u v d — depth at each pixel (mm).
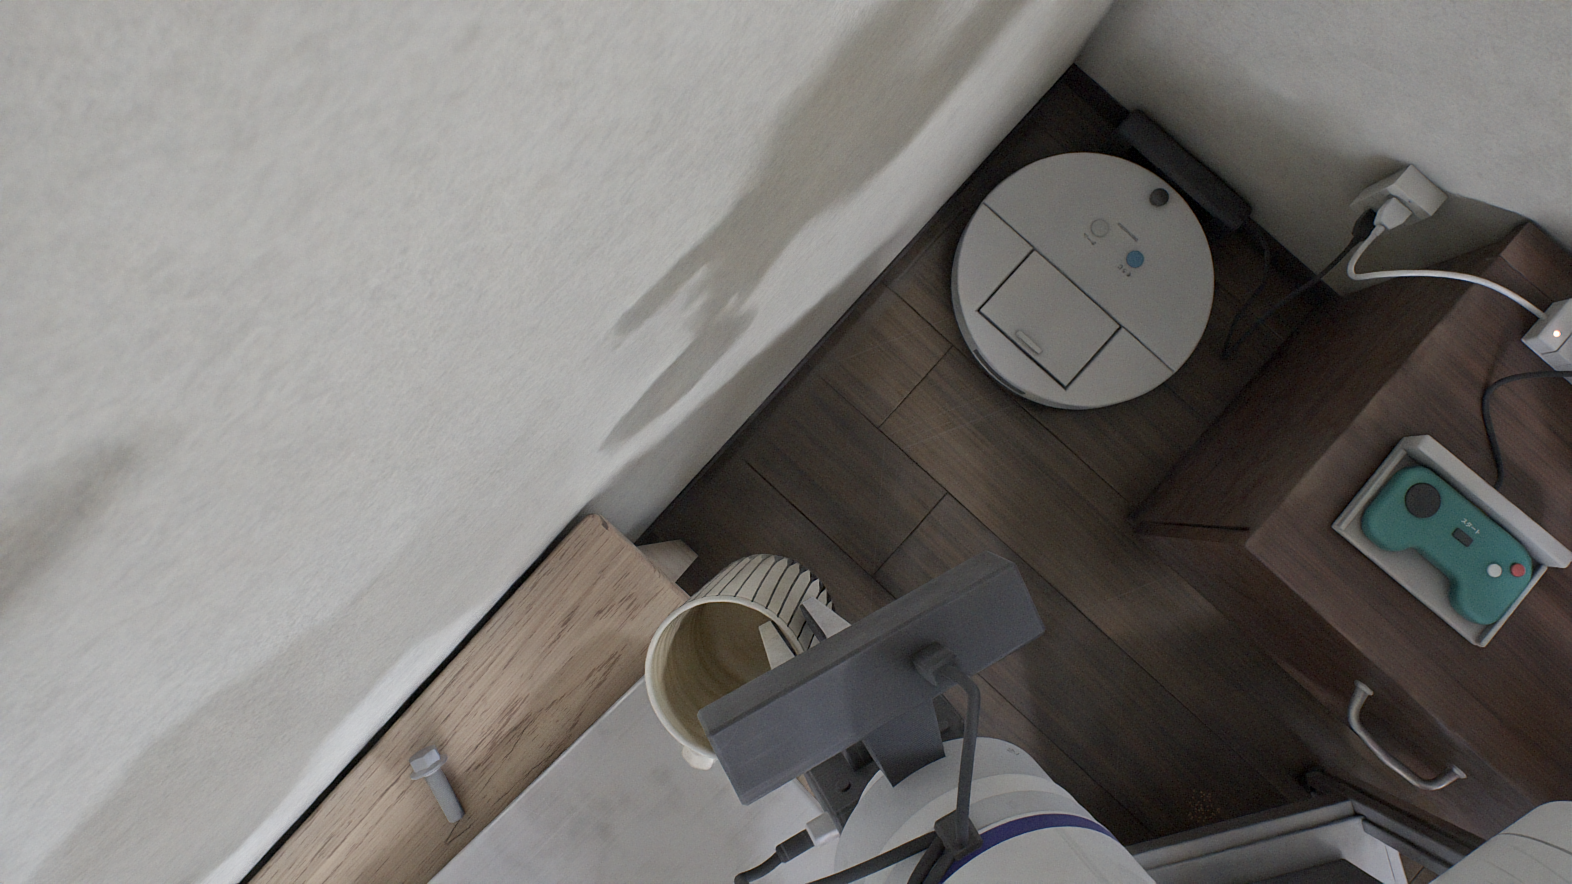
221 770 477
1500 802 1181
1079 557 1518
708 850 756
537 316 363
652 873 755
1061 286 1457
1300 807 1375
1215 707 1505
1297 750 1502
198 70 151
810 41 385
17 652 237
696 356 706
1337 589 1069
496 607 817
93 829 384
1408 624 1067
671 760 760
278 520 307
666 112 318
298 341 236
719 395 984
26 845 337
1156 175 1469
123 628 274
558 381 454
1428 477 1040
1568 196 1037
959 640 402
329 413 280
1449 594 1049
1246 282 1544
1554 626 1067
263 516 295
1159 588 1516
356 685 589
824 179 609
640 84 286
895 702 398
